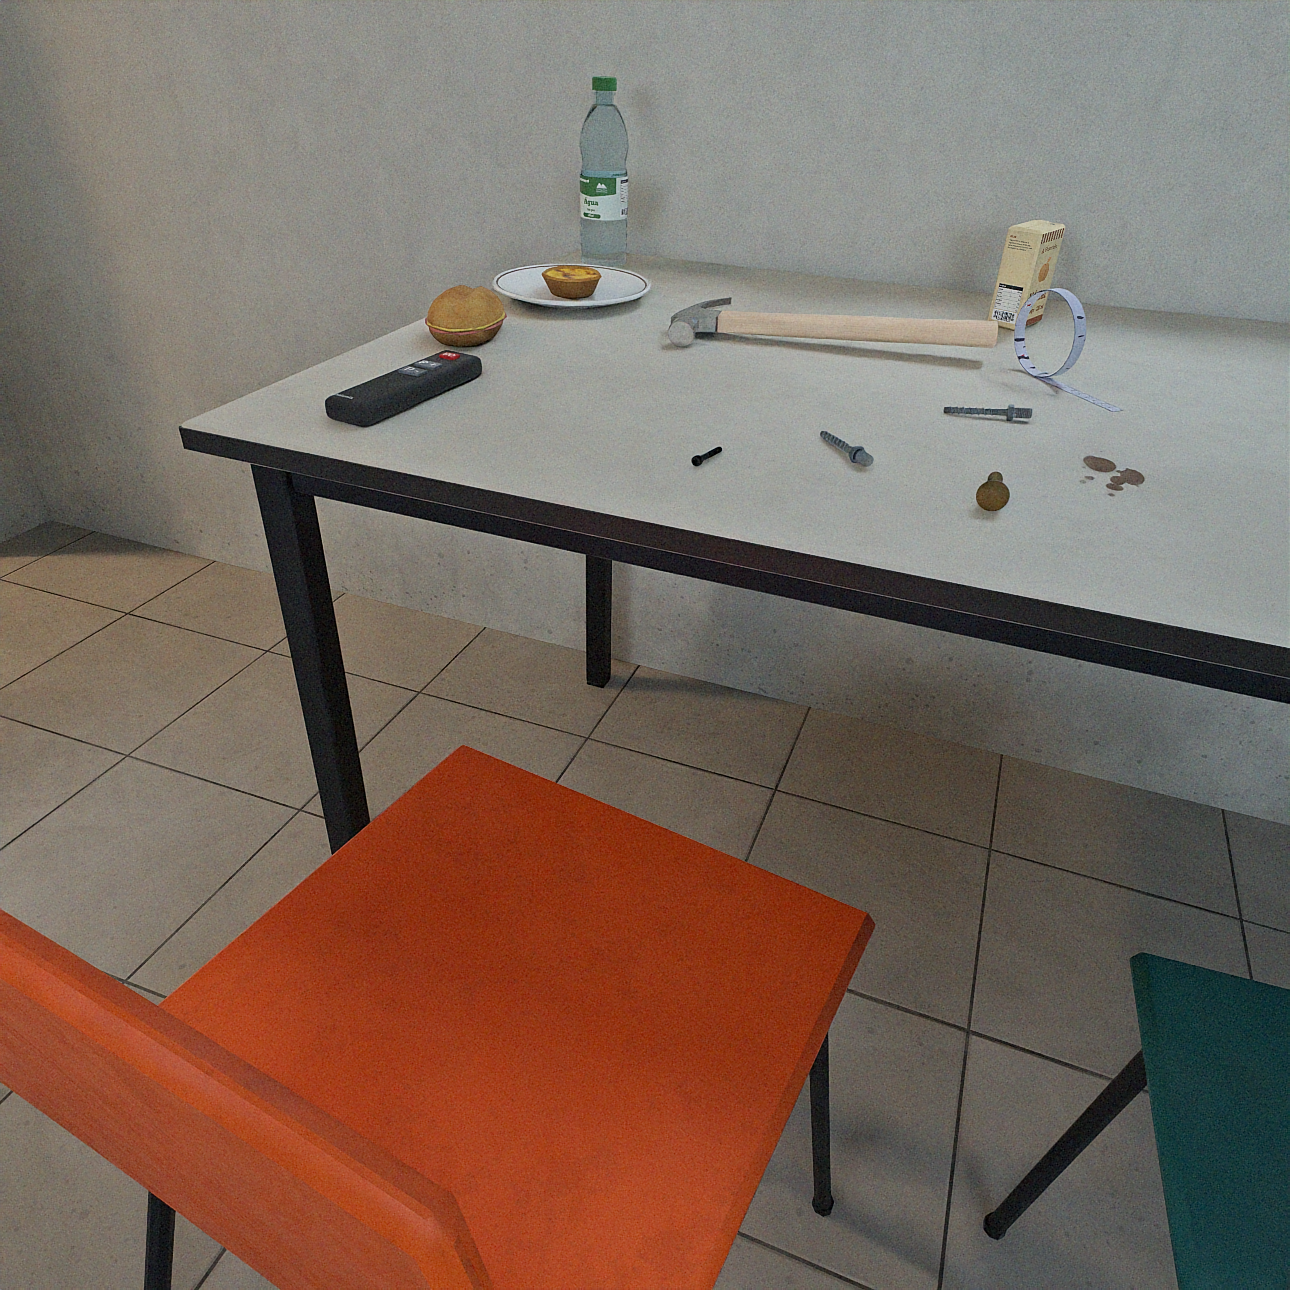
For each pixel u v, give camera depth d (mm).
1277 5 1064
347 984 686
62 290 1886
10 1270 956
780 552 663
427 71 1422
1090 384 966
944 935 1320
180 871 1375
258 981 687
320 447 776
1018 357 996
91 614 1924
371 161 1522
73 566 2079
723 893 766
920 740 1671
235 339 1795
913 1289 960
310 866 1388
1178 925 1351
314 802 1498
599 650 1726
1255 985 713
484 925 732
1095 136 1174
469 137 1447
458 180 1486
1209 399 936
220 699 1708
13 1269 957
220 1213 372
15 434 2131
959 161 1236
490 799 847
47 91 1674
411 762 1582
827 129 1271
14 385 2067
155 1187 446
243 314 1759
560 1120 608
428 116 1454
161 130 1632
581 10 1307
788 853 1437
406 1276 238
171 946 1269
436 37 1393
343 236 1606
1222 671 637
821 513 703
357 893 755
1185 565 652
